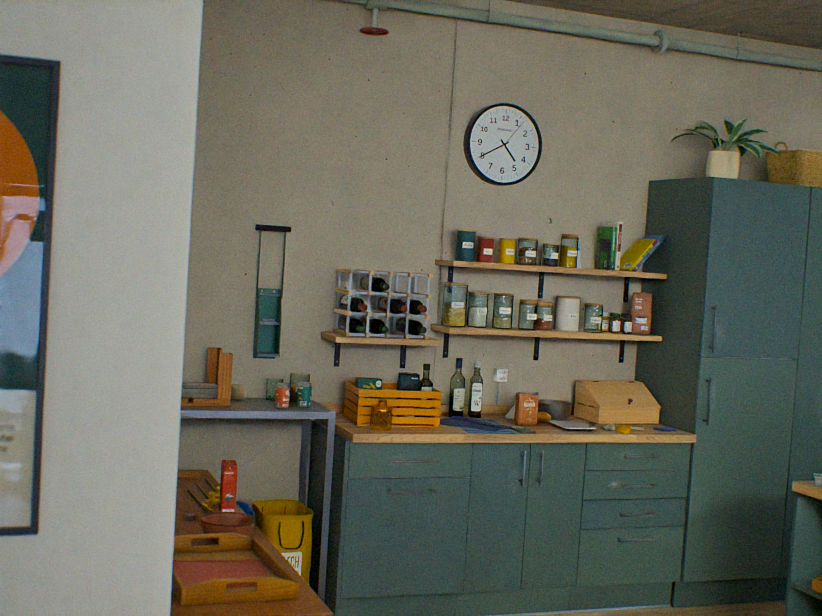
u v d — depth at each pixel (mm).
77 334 2410
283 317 5490
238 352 5425
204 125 5294
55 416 2406
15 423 2366
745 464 5773
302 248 5500
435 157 5709
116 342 2440
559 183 5963
